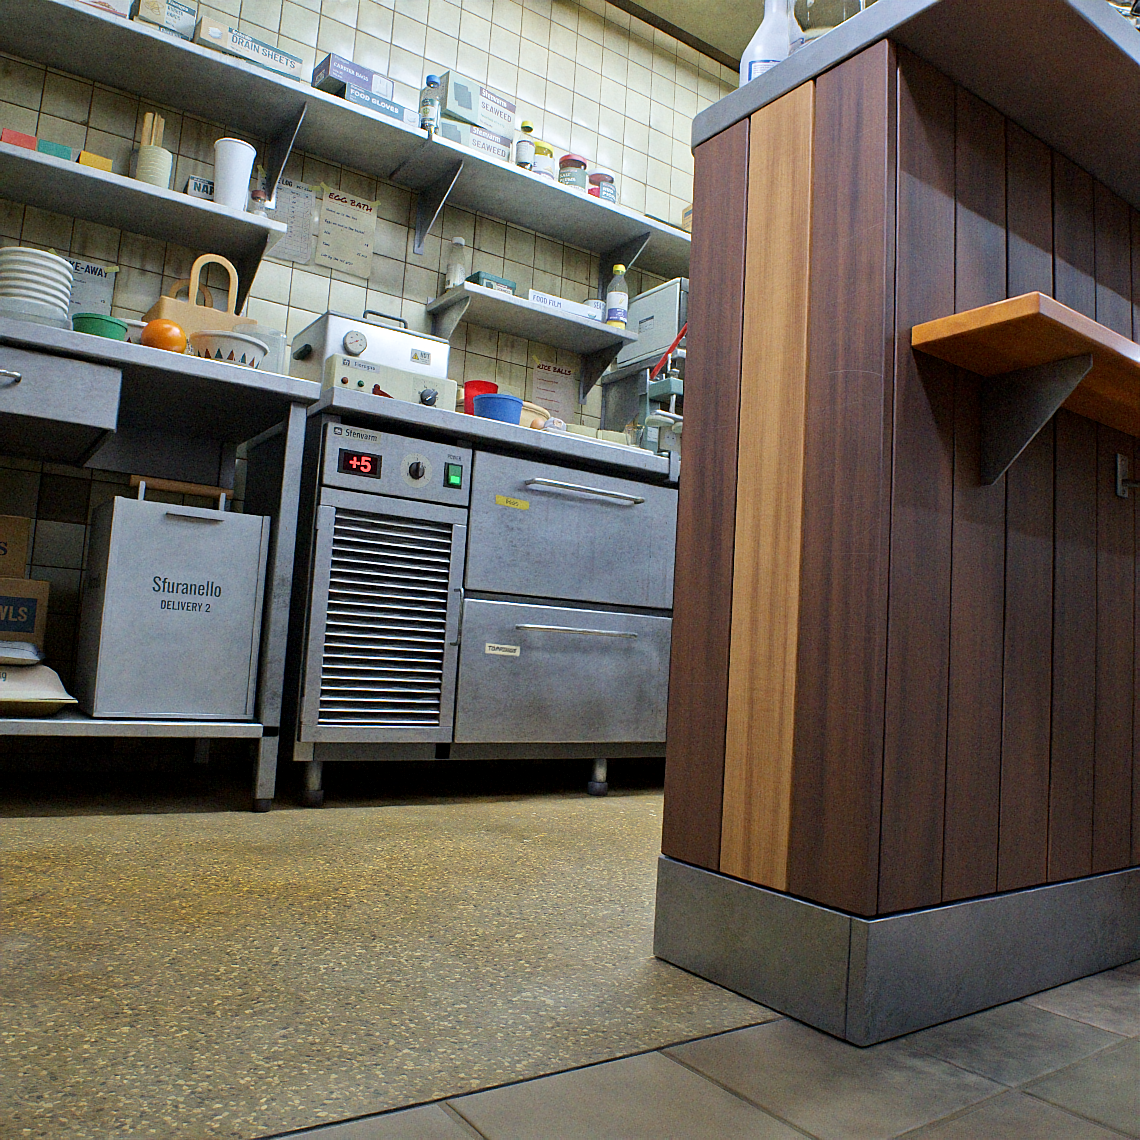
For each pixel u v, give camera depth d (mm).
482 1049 742
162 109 2165
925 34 865
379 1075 683
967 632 894
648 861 1493
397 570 1992
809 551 890
